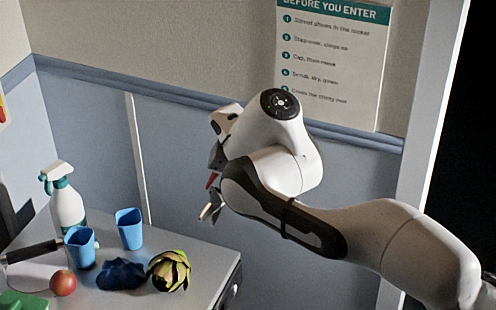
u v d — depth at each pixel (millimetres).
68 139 1972
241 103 1638
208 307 1632
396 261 939
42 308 1545
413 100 1453
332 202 1735
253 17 1484
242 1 1469
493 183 3304
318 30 1437
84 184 2075
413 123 1489
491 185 3294
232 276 1738
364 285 1882
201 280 1694
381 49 1409
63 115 1915
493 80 3982
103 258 1751
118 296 1658
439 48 1358
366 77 1464
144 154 1890
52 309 1629
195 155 1816
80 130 1928
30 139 1895
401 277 939
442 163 3418
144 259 1747
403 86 1450
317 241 1004
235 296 1817
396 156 1570
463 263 905
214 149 1286
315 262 1900
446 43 1346
